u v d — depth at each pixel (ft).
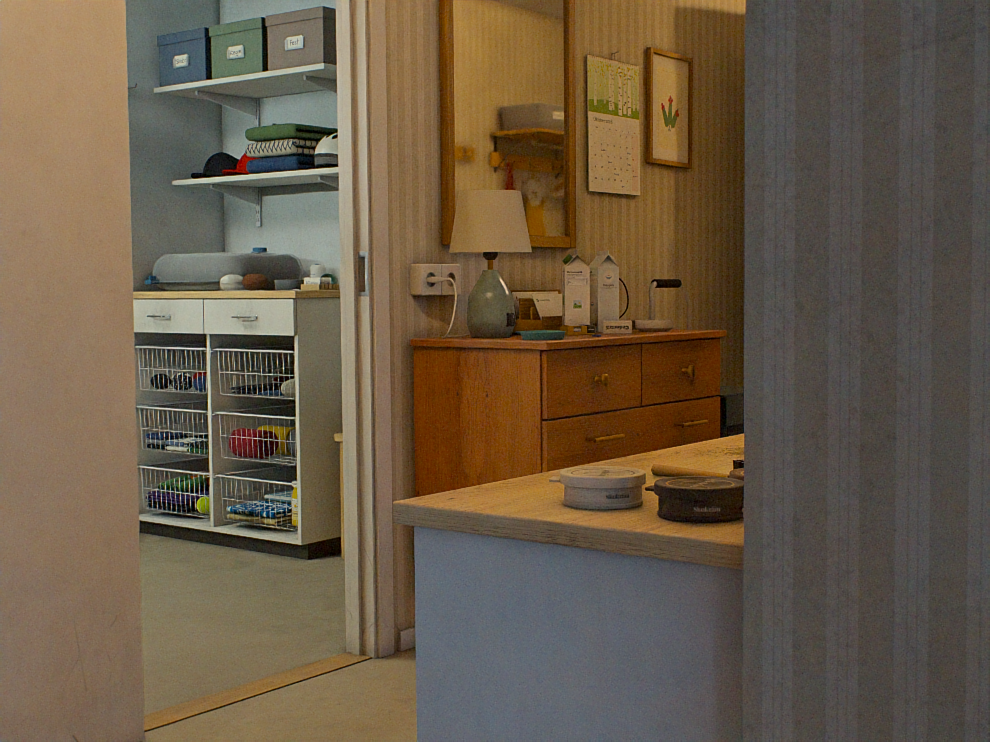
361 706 10.360
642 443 12.247
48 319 8.577
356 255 11.546
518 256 13.133
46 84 8.523
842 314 3.329
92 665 9.025
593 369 11.577
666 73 15.137
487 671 4.200
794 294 3.402
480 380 11.437
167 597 14.071
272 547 16.296
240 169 17.656
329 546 16.213
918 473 3.236
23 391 8.382
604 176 14.200
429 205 12.067
